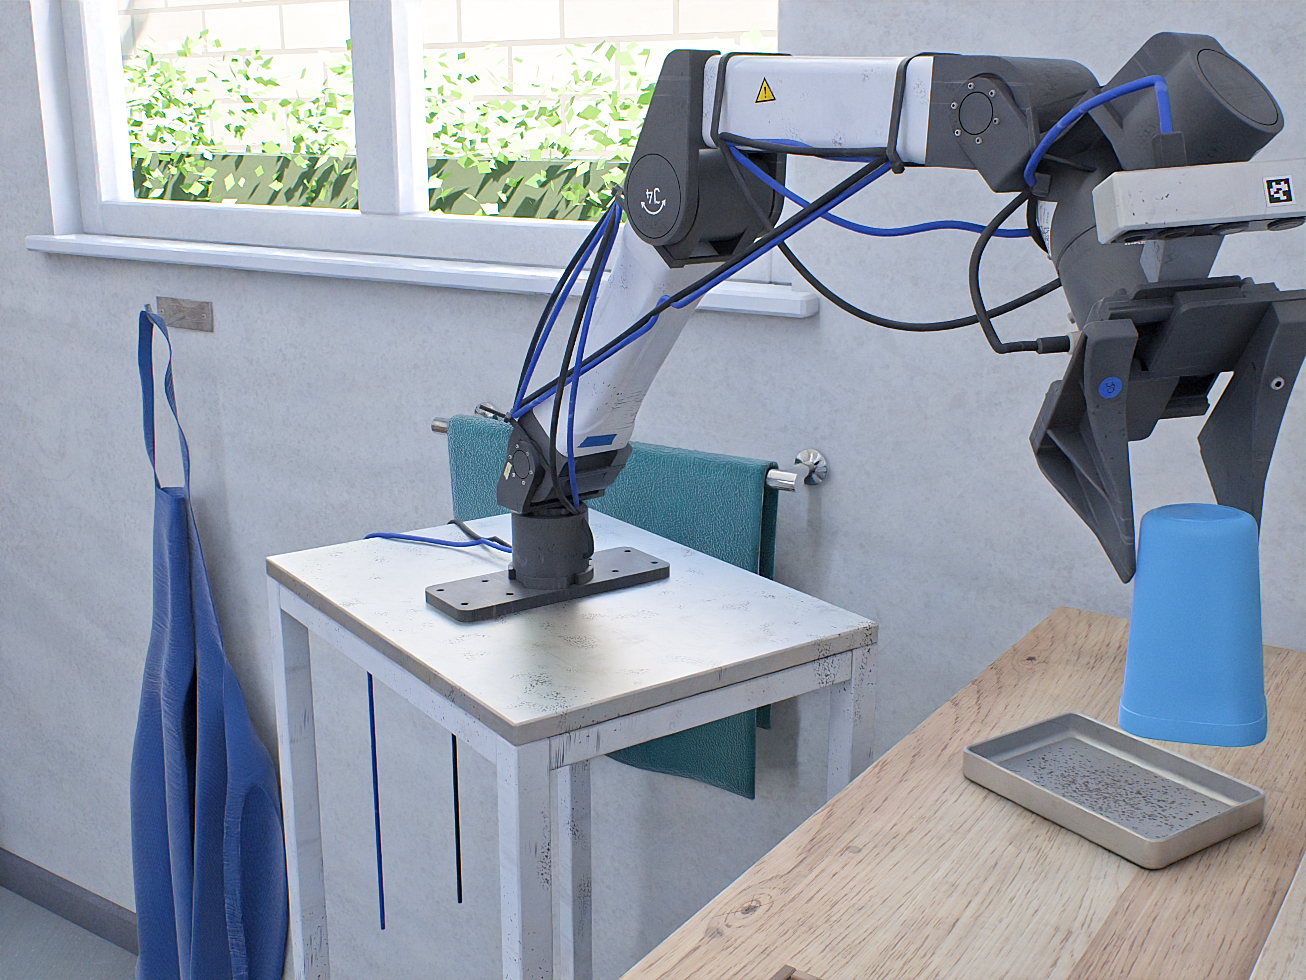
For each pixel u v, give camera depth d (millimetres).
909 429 1321
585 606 1101
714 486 1358
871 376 1332
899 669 1380
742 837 1533
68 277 2011
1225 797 863
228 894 1946
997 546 1295
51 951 2278
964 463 1297
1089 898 763
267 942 2068
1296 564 1151
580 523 1114
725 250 951
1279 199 589
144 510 2024
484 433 1512
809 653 1028
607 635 1039
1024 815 854
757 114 848
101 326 1991
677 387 1459
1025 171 692
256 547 1899
